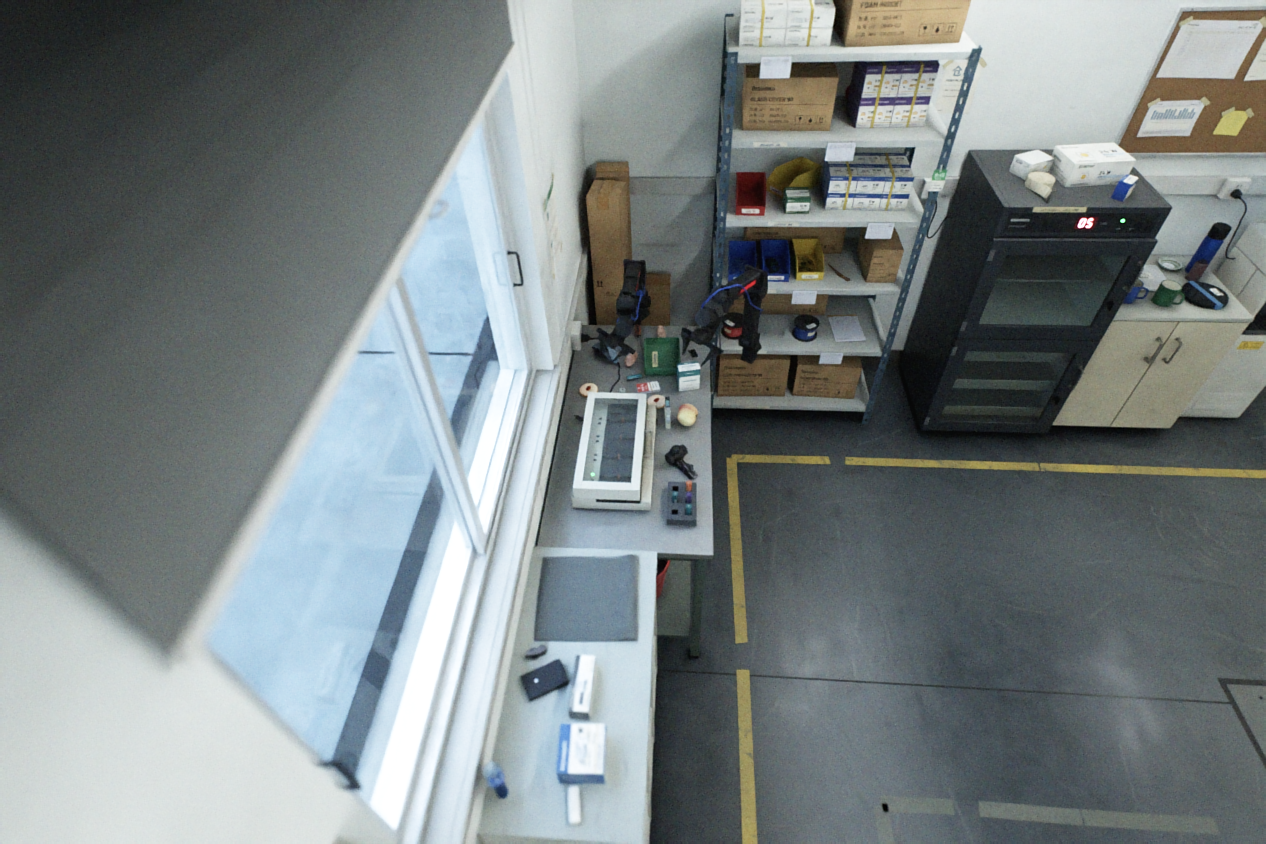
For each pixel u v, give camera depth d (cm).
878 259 302.4
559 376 260.0
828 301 361.7
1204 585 294.3
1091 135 299.5
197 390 65.4
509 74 183.2
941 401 340.2
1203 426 357.2
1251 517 317.3
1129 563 303.0
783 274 311.5
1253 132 292.6
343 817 100.5
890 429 363.8
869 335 341.1
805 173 296.5
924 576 302.2
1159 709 259.4
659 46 286.5
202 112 65.5
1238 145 296.8
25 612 50.5
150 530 60.0
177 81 62.4
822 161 316.2
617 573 211.2
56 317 50.6
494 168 197.9
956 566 305.1
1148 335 309.7
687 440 259.0
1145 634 280.1
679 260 359.1
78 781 55.4
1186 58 274.4
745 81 259.3
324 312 88.3
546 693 186.4
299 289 82.4
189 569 64.9
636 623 199.0
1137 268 280.9
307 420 83.5
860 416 371.2
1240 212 319.1
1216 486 330.2
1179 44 271.1
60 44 50.8
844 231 319.9
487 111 186.4
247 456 73.3
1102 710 259.9
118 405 56.3
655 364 289.2
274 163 76.7
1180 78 279.9
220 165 68.0
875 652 278.9
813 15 238.9
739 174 300.2
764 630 287.3
